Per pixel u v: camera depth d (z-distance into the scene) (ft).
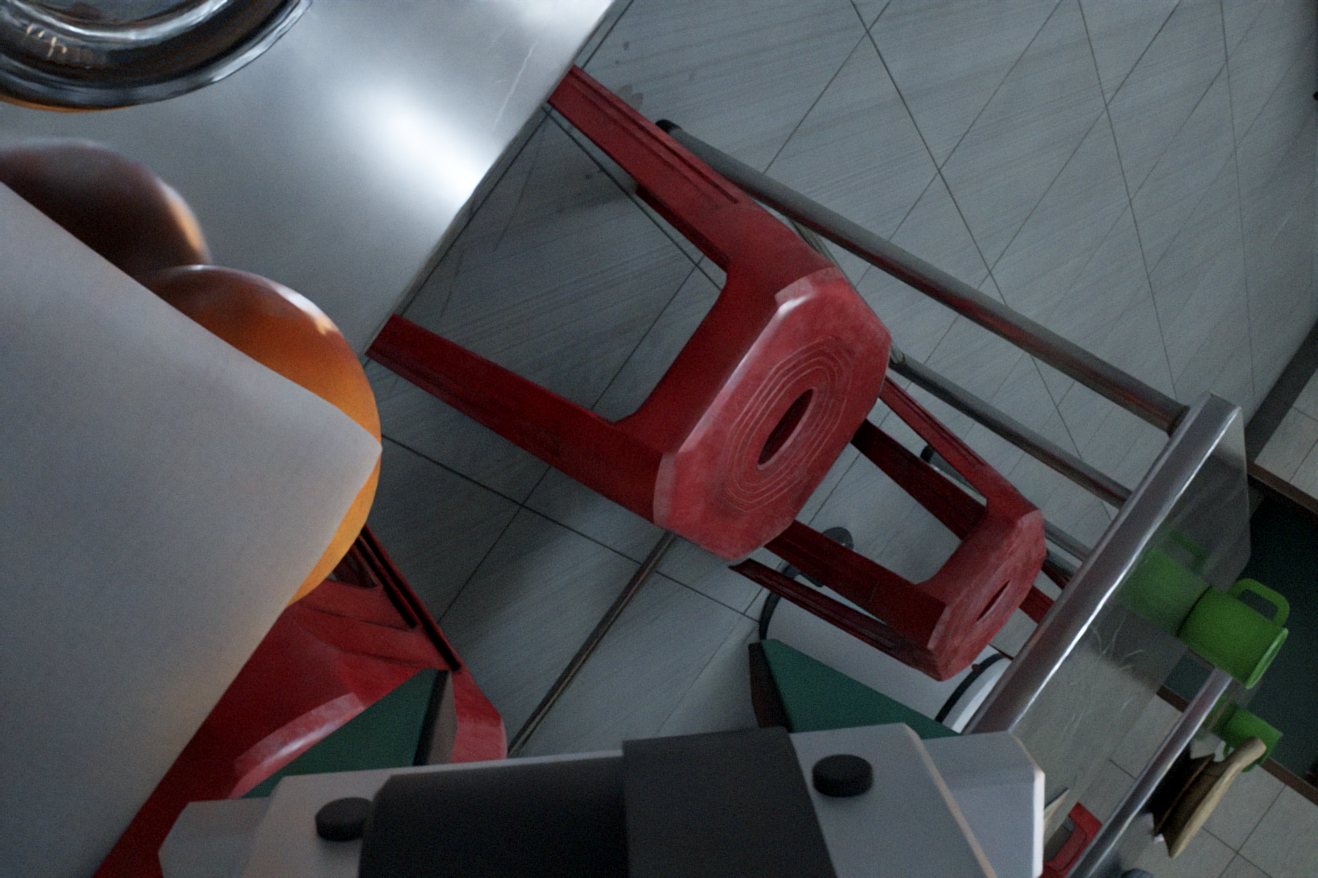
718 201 3.718
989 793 0.482
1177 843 7.597
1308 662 18.861
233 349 0.424
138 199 0.856
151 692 0.420
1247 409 15.522
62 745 0.407
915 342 7.678
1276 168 11.279
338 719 2.441
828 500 7.950
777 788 0.315
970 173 7.068
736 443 3.695
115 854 2.375
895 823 0.384
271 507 0.430
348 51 0.915
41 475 0.386
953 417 8.714
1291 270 13.607
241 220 0.926
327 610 2.775
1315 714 18.598
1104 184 8.532
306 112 0.918
